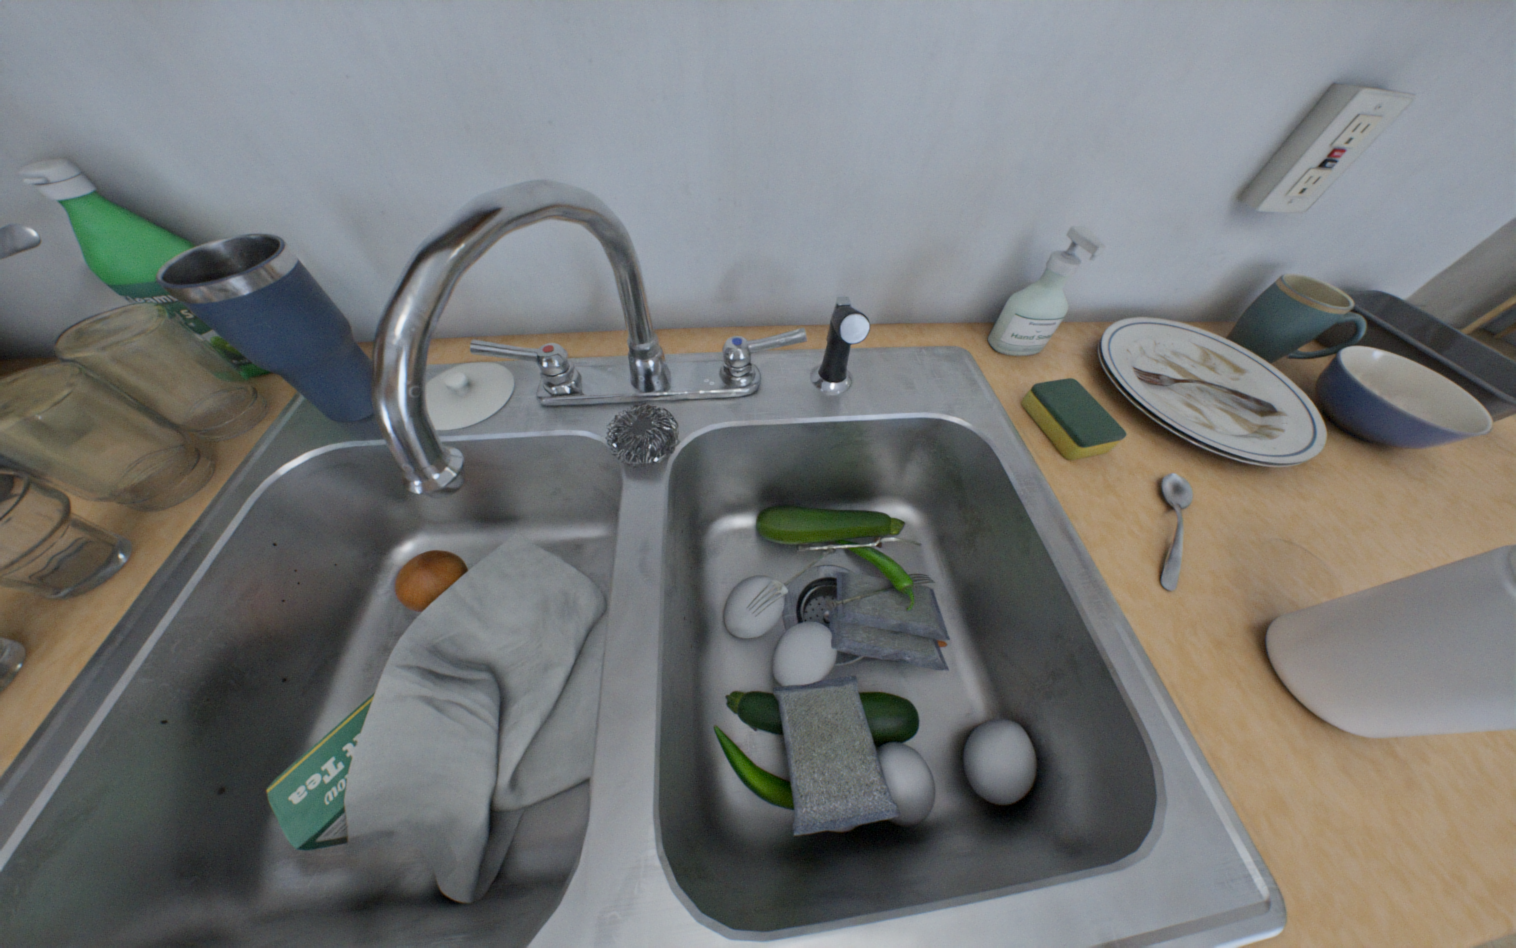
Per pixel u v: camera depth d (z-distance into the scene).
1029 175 0.457
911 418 0.494
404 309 0.201
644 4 0.321
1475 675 0.228
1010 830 0.352
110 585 0.324
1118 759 0.317
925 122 0.408
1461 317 2.427
